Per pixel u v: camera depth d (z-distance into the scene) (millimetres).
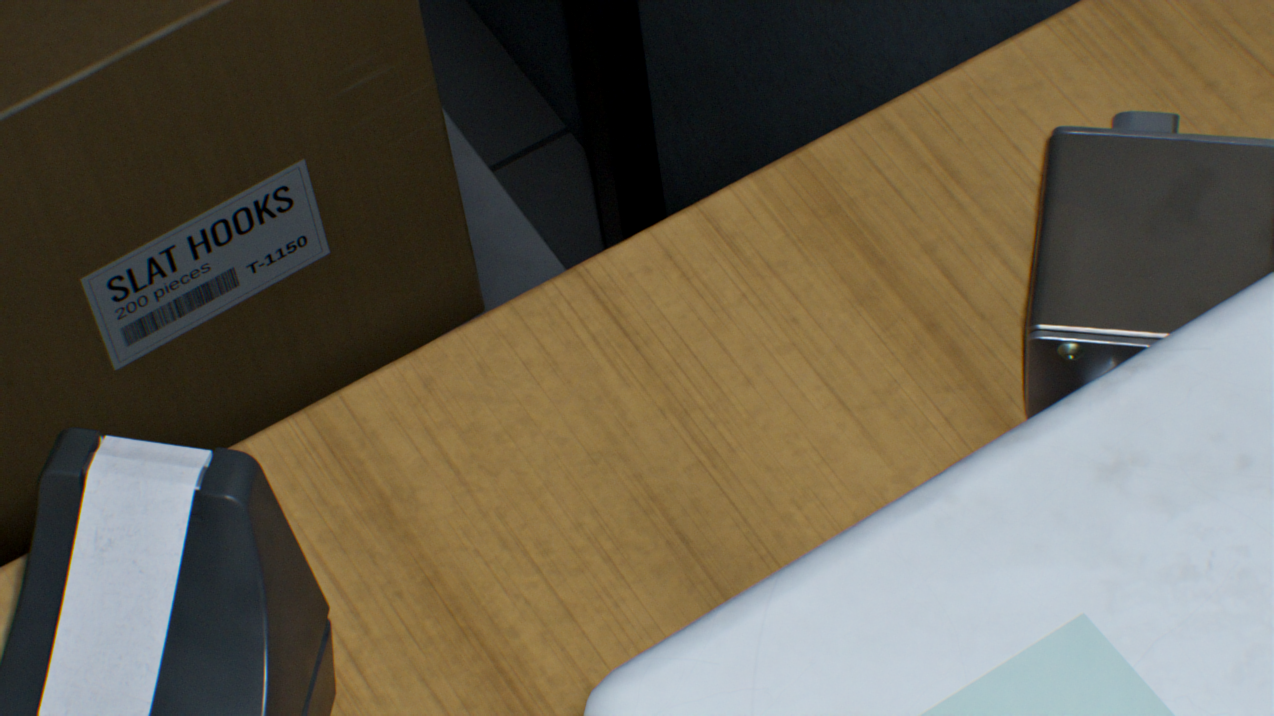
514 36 1849
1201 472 428
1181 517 424
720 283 625
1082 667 411
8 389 1496
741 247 630
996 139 640
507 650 580
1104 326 574
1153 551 421
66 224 1443
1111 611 416
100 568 527
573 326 622
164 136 1439
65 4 1410
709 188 1649
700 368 613
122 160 1435
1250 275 578
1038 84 648
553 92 1831
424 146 1546
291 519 602
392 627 585
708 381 611
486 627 583
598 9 1423
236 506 526
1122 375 440
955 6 1244
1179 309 575
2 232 1423
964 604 419
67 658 525
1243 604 415
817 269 625
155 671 522
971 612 418
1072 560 422
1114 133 601
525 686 575
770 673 416
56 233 1443
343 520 600
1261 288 446
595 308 624
